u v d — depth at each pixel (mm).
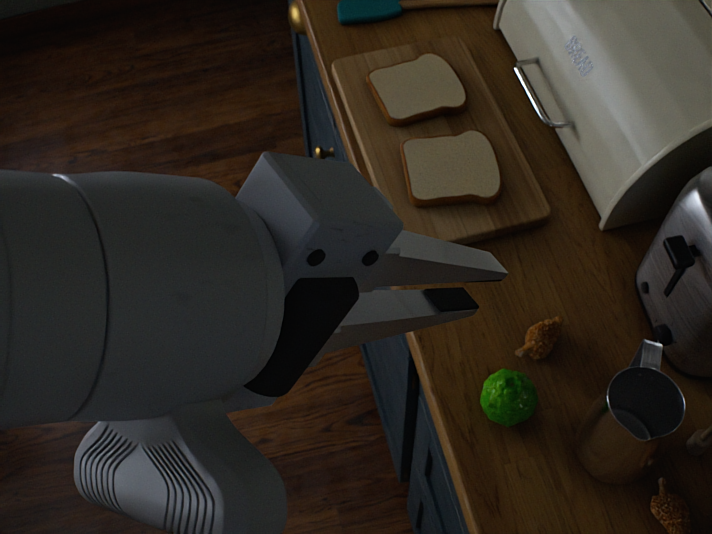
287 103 2312
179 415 227
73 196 200
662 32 891
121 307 197
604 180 921
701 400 822
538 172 993
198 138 2247
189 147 2230
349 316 322
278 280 243
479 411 824
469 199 942
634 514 759
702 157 862
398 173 973
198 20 2527
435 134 1006
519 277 911
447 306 372
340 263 262
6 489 1700
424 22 1149
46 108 2334
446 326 879
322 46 1124
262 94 2334
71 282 186
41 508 1677
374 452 1744
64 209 194
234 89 2349
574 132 970
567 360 853
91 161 2213
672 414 738
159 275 205
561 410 822
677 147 833
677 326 798
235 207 237
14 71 2431
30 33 2524
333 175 268
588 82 943
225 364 226
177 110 2309
